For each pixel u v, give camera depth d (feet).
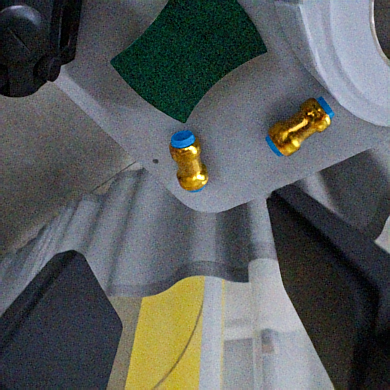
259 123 0.666
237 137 0.705
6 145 3.786
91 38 0.516
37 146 3.784
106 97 0.634
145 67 0.487
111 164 4.001
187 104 0.547
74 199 4.735
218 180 0.834
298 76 0.557
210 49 0.454
